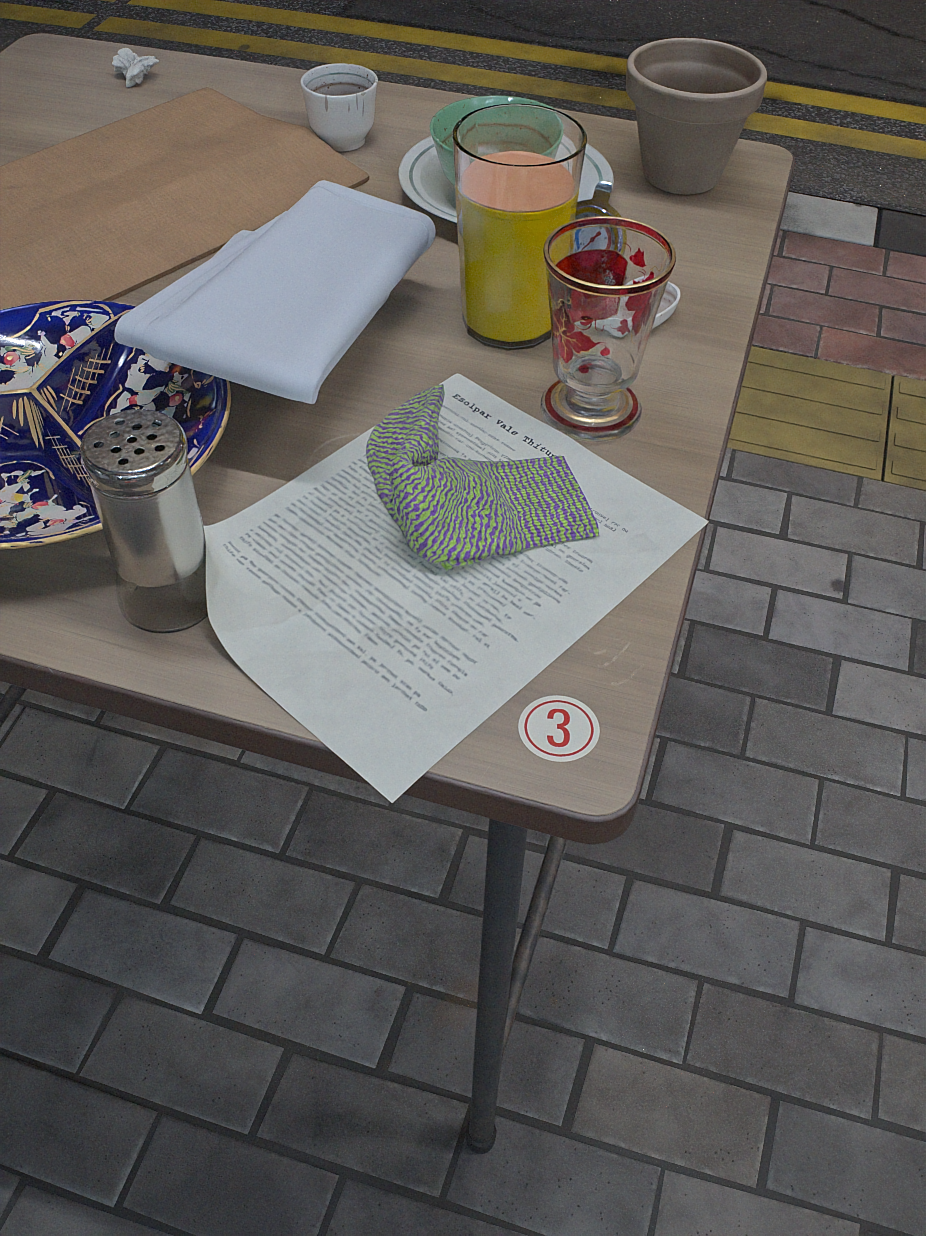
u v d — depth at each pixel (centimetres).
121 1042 126.7
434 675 65.1
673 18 307.1
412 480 67.7
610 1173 118.6
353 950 134.4
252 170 99.0
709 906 138.6
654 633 67.5
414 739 62.3
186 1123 121.2
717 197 99.9
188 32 296.8
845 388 204.6
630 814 60.6
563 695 64.5
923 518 183.1
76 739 152.7
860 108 275.3
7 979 131.0
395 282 80.8
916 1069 126.0
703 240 95.3
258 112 108.8
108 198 95.5
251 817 145.6
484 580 69.9
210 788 148.3
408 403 78.0
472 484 70.3
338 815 146.1
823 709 158.3
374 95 101.2
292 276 77.5
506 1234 114.7
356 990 131.1
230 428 78.7
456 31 298.7
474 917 137.3
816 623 168.3
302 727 62.7
